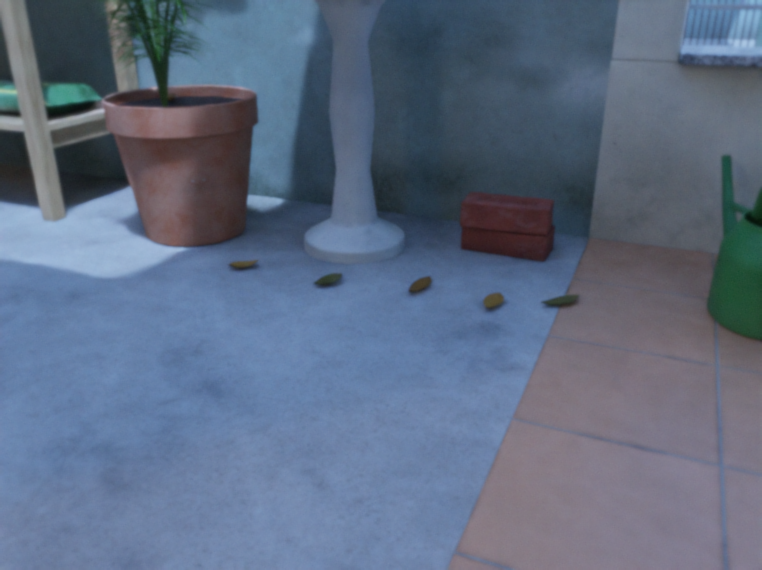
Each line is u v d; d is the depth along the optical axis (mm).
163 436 1047
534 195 1860
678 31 1587
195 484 947
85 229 1923
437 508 902
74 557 828
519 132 1813
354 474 965
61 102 1989
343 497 922
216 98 1892
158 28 1664
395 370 1221
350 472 969
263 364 1242
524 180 1855
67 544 847
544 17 1686
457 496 923
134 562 821
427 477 958
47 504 912
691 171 1685
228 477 960
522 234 1681
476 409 1109
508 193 1886
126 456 1004
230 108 1661
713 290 1401
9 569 812
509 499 917
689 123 1648
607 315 1416
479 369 1223
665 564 814
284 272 1633
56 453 1011
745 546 839
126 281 1588
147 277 1609
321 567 812
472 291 1528
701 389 1160
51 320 1408
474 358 1258
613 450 1011
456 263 1680
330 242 1697
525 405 1119
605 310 1438
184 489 938
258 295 1515
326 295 1513
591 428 1061
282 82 2029
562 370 1218
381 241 1704
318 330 1362
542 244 1668
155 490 936
